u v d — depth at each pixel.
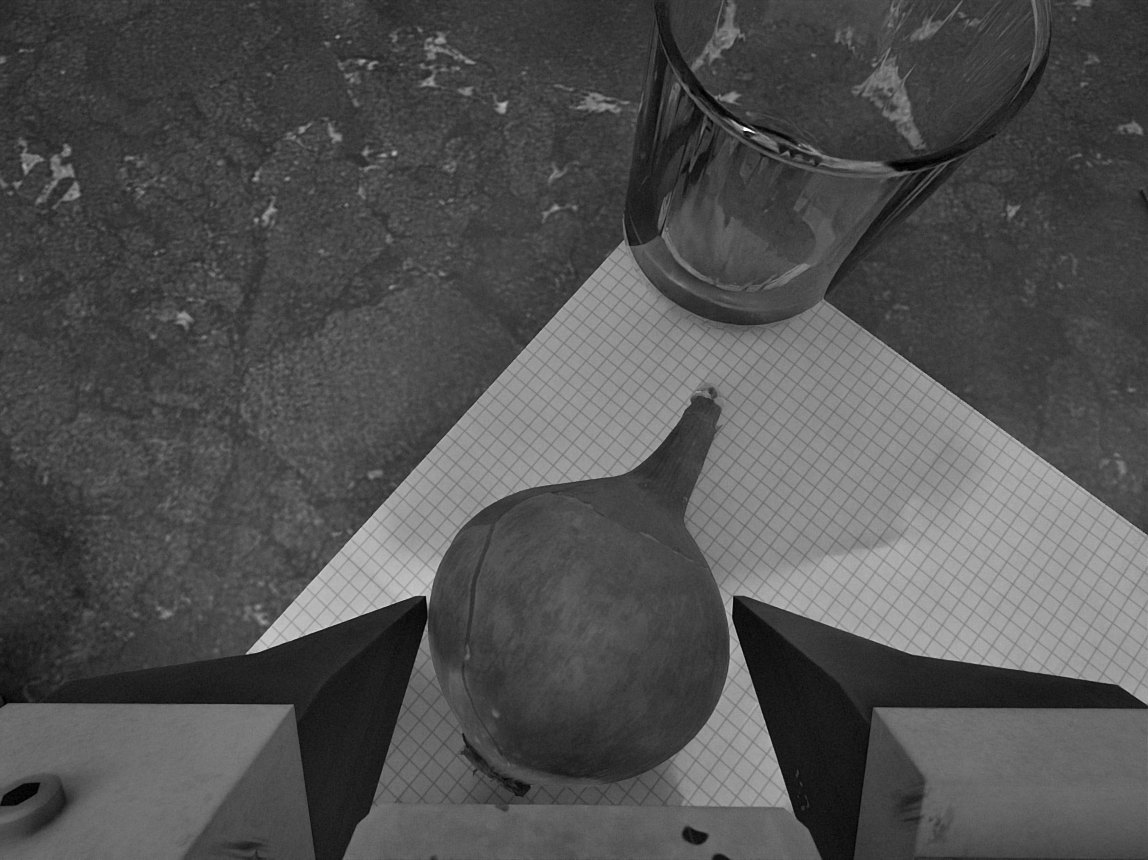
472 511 0.184
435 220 0.206
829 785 0.082
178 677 0.082
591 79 0.218
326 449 0.189
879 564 0.181
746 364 0.194
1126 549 0.182
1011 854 0.061
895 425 0.190
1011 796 0.060
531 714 0.108
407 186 0.209
